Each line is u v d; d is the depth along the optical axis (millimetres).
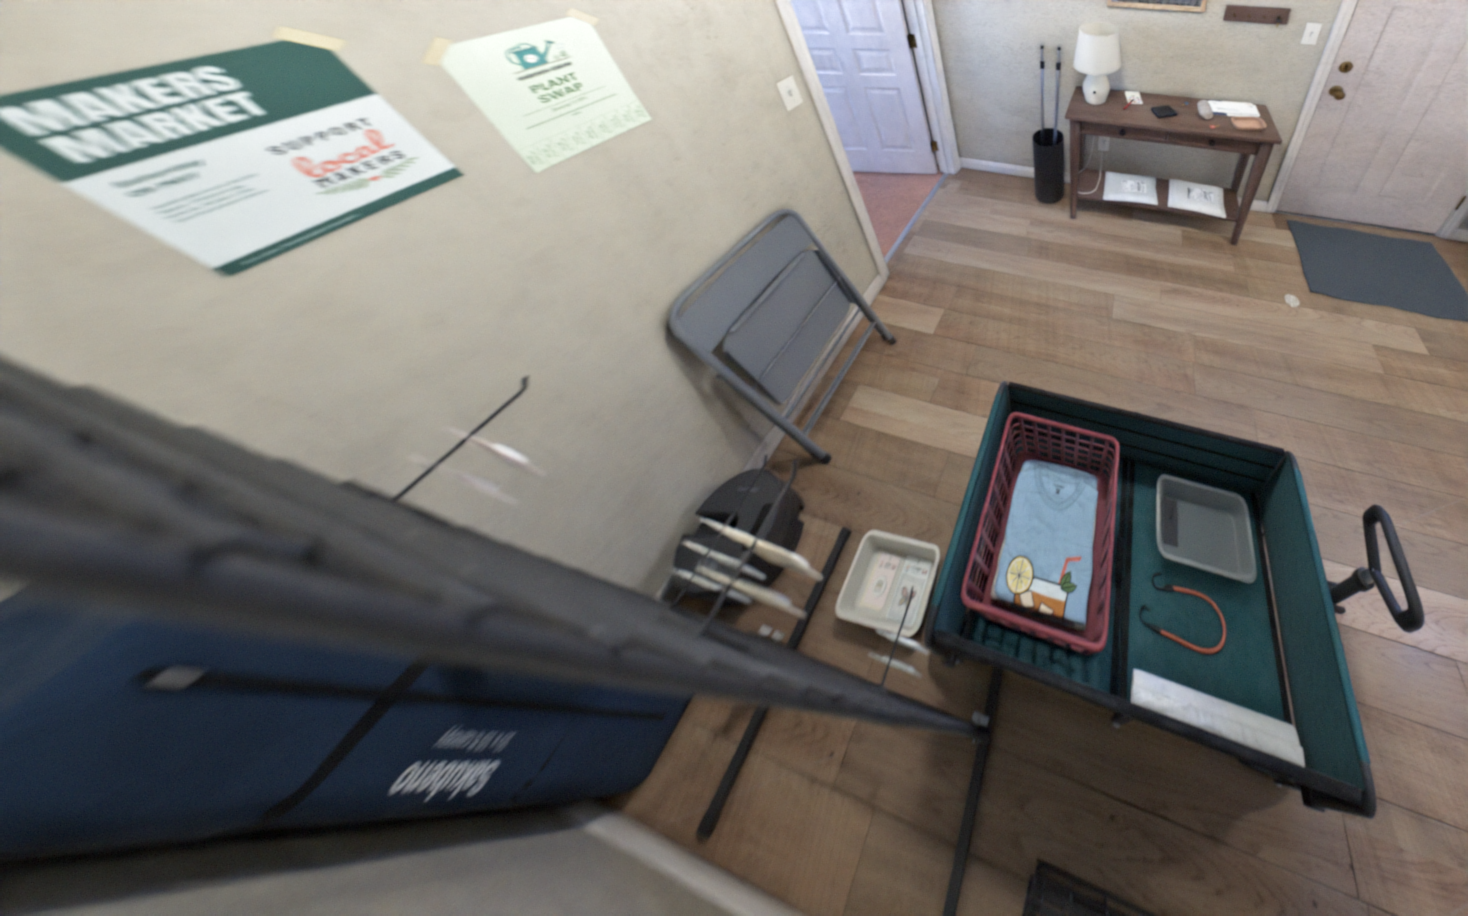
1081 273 2127
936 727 565
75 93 452
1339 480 1407
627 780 894
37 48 435
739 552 1092
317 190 594
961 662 1034
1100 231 2375
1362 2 1807
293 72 568
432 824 702
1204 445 1138
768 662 330
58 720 382
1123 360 1749
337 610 99
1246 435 1518
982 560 1088
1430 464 1445
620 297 975
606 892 709
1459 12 1747
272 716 486
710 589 1036
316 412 611
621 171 951
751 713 1015
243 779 472
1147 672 937
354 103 615
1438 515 1331
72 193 456
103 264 473
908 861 864
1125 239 2324
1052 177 2452
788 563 396
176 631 429
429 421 716
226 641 454
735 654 289
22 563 69
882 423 1547
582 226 892
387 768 573
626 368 1002
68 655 395
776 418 1293
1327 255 2224
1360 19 1845
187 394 524
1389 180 2242
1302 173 2330
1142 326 1880
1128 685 922
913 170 2792
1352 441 1503
